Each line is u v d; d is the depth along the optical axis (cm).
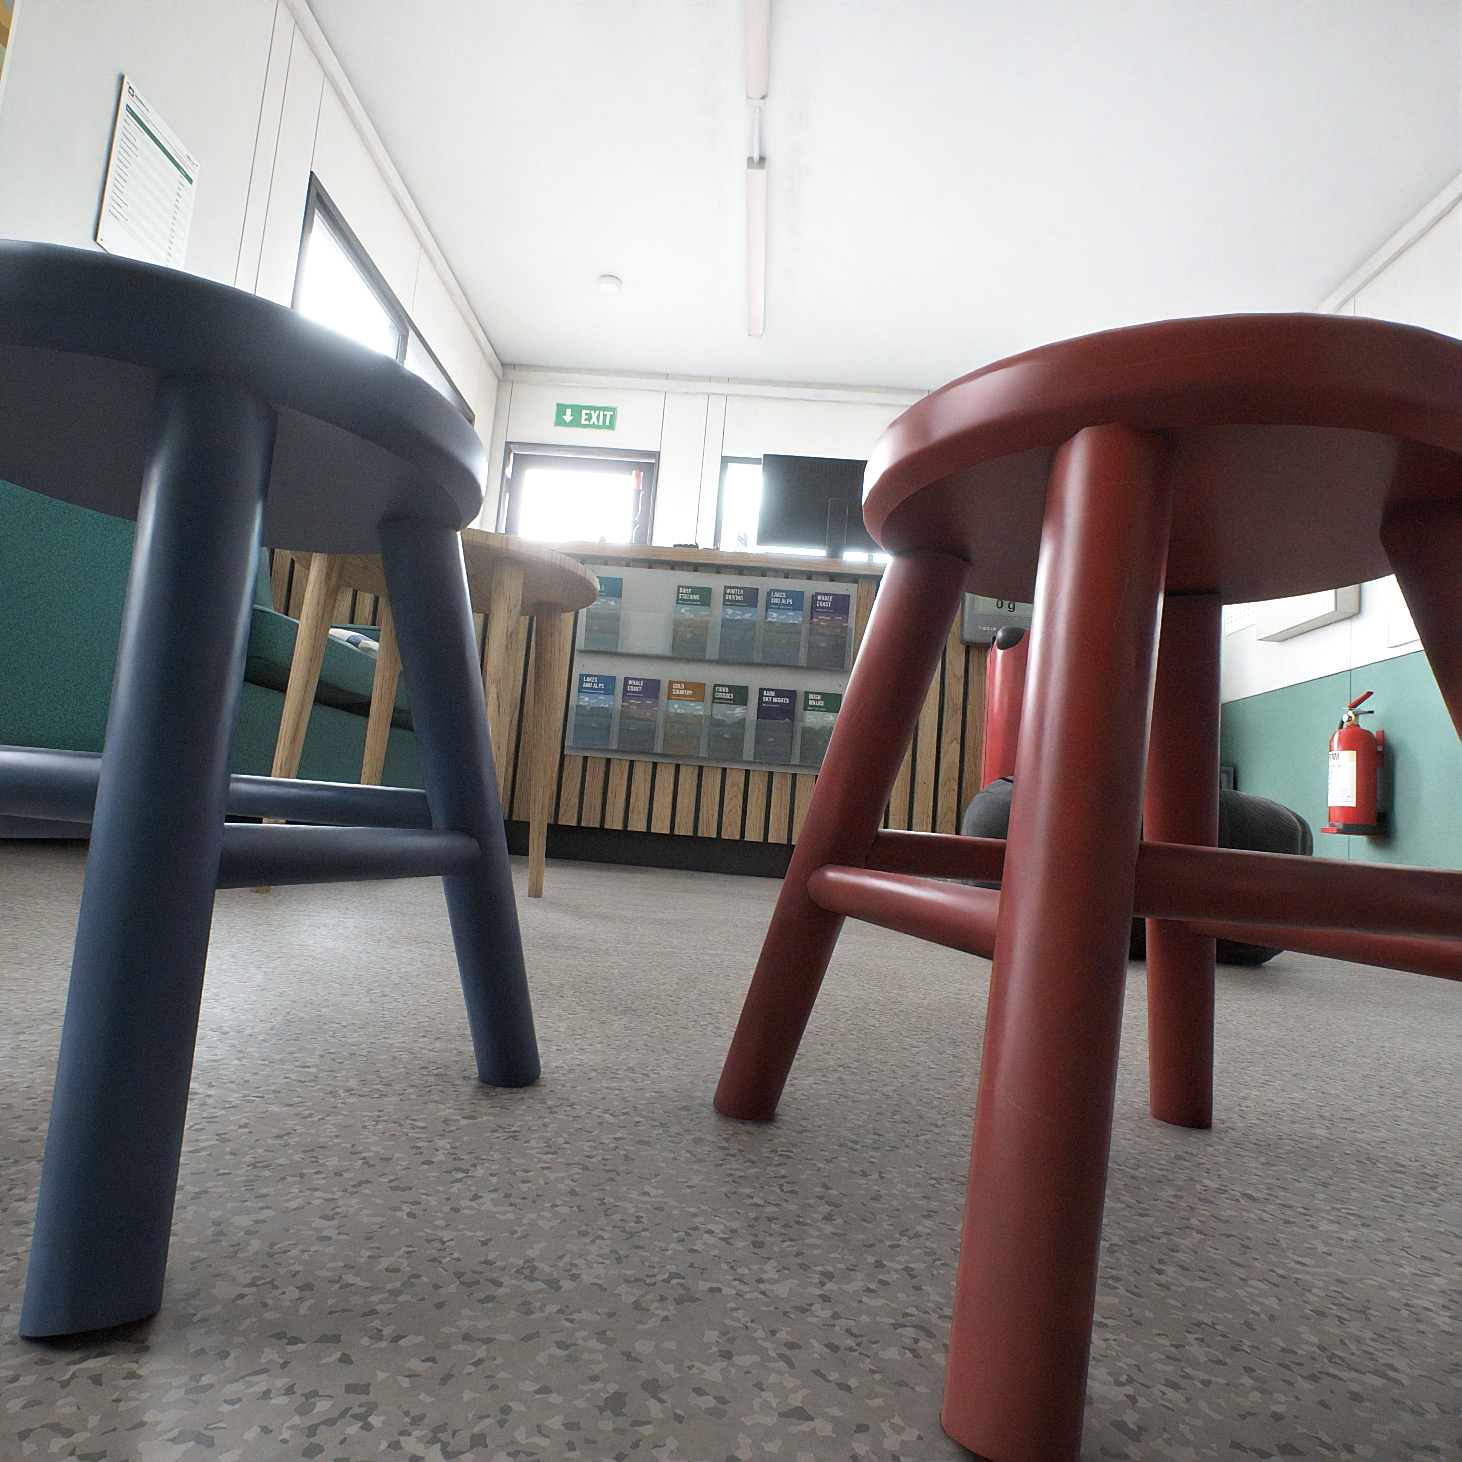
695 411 512.3
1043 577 26.6
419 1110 38.0
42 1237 20.9
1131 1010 80.0
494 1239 27.1
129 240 223.8
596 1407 19.8
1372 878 25.0
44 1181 21.4
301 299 307.1
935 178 347.1
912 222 372.7
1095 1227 20.2
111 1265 20.9
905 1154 37.7
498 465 513.3
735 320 455.4
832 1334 23.5
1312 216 350.0
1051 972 21.7
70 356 27.9
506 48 304.7
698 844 267.7
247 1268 24.3
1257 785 422.0
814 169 347.8
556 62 308.6
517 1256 26.2
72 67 203.3
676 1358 21.9
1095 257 384.5
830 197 362.2
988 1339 19.5
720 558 267.2
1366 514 31.3
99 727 132.2
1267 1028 76.7
